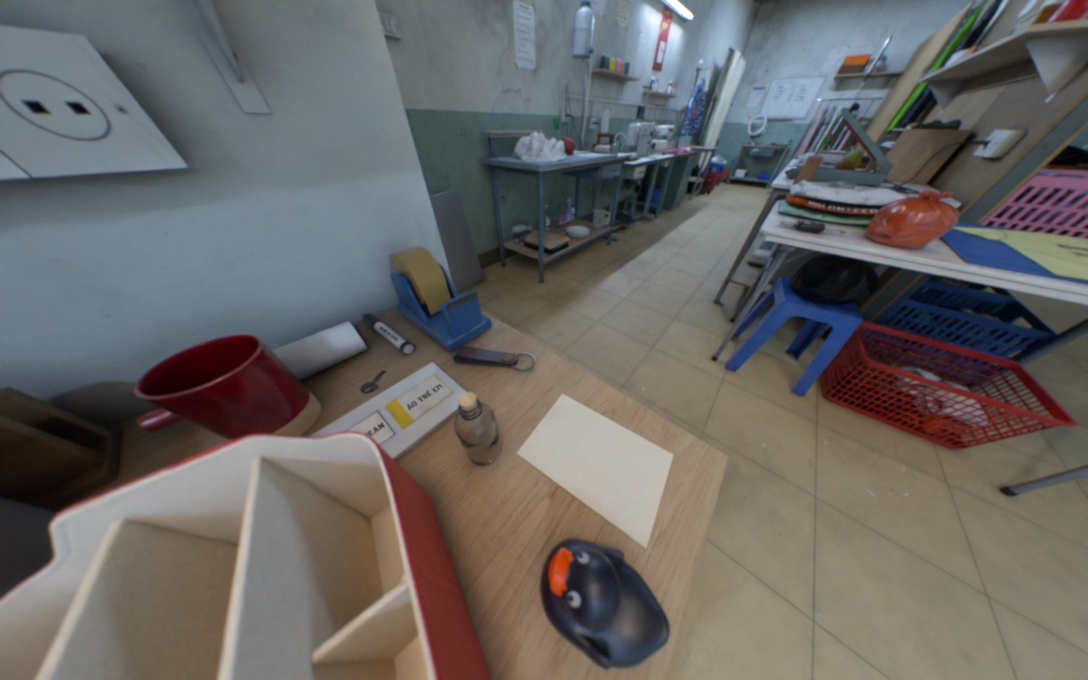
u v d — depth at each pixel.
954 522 0.867
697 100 3.574
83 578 0.122
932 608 0.711
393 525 0.226
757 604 0.714
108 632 0.100
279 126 0.304
